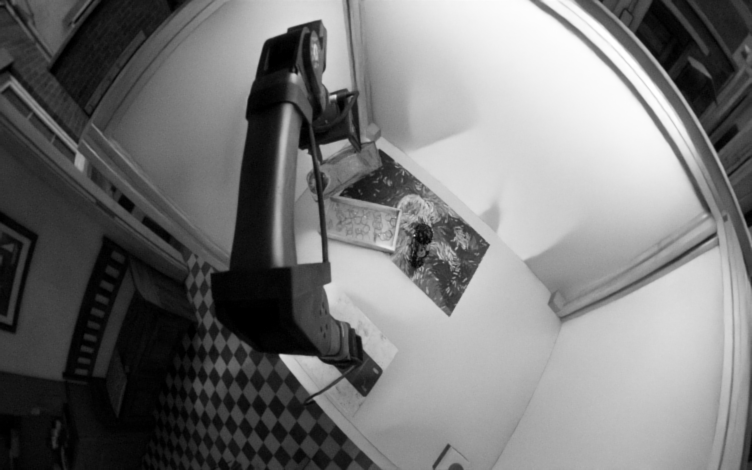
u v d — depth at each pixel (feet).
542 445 1.394
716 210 0.393
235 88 1.152
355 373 1.972
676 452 0.365
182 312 4.342
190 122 0.983
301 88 0.712
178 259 4.869
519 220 1.996
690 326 0.542
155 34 0.451
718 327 0.351
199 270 5.243
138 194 0.768
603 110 0.845
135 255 3.289
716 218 0.404
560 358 1.854
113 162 0.547
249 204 0.622
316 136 1.264
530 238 2.022
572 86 0.917
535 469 1.290
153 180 0.905
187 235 1.275
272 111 0.642
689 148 0.441
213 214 1.530
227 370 4.659
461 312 2.180
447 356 2.084
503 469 1.650
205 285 5.145
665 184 0.707
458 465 1.616
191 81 0.842
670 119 0.467
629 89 0.641
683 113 0.313
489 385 2.018
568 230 1.601
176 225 1.148
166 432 4.011
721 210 0.371
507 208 2.021
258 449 4.251
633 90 0.624
